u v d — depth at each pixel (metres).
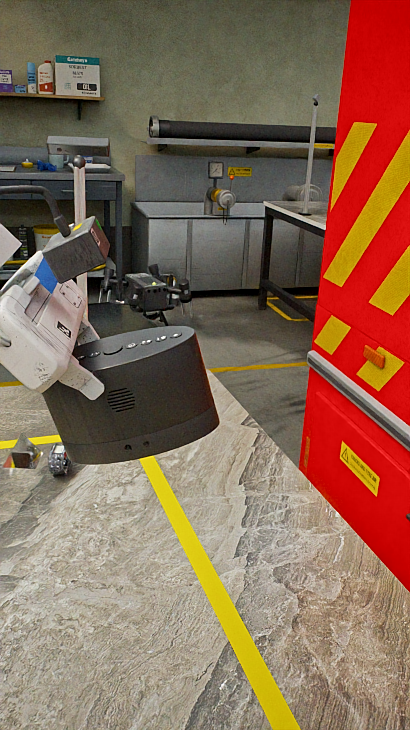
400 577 1.584
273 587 0.937
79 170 1.376
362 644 0.844
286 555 1.005
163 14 4.792
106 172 4.545
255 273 4.973
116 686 0.766
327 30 5.162
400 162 1.505
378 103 1.576
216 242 4.798
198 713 0.737
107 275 3.916
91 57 4.599
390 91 1.526
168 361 0.617
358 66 1.651
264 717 0.736
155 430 0.643
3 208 4.962
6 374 3.446
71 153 1.361
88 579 0.935
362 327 1.714
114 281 3.910
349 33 1.683
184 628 0.856
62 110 4.833
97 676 0.778
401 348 1.550
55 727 0.713
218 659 0.810
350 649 0.835
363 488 1.726
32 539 1.013
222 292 5.152
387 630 0.869
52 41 4.654
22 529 1.035
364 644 0.844
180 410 0.641
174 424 0.645
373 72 1.588
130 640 0.832
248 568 0.973
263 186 5.394
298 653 0.825
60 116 4.844
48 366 0.534
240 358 3.822
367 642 0.848
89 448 0.656
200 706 0.746
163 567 0.966
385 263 1.592
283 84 5.217
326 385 1.931
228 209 4.718
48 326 0.570
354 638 0.853
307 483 1.201
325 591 0.934
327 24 5.146
